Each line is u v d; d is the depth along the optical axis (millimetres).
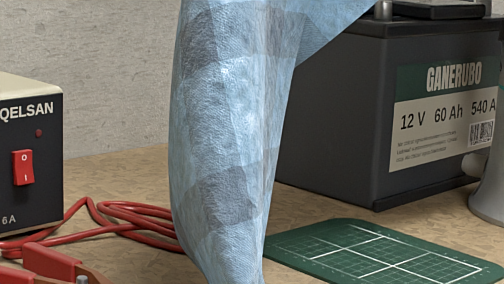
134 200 867
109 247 741
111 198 870
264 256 734
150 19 1045
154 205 835
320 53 879
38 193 734
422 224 831
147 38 1048
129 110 1052
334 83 872
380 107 840
